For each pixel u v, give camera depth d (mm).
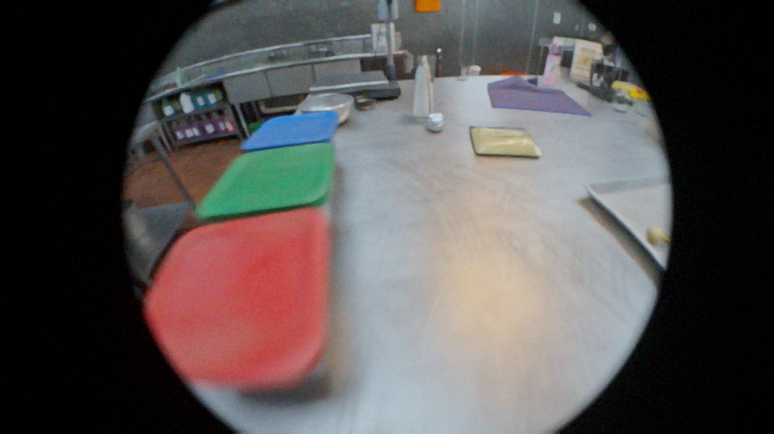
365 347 281
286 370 157
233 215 308
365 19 3137
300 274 227
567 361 248
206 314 194
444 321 302
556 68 1208
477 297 325
